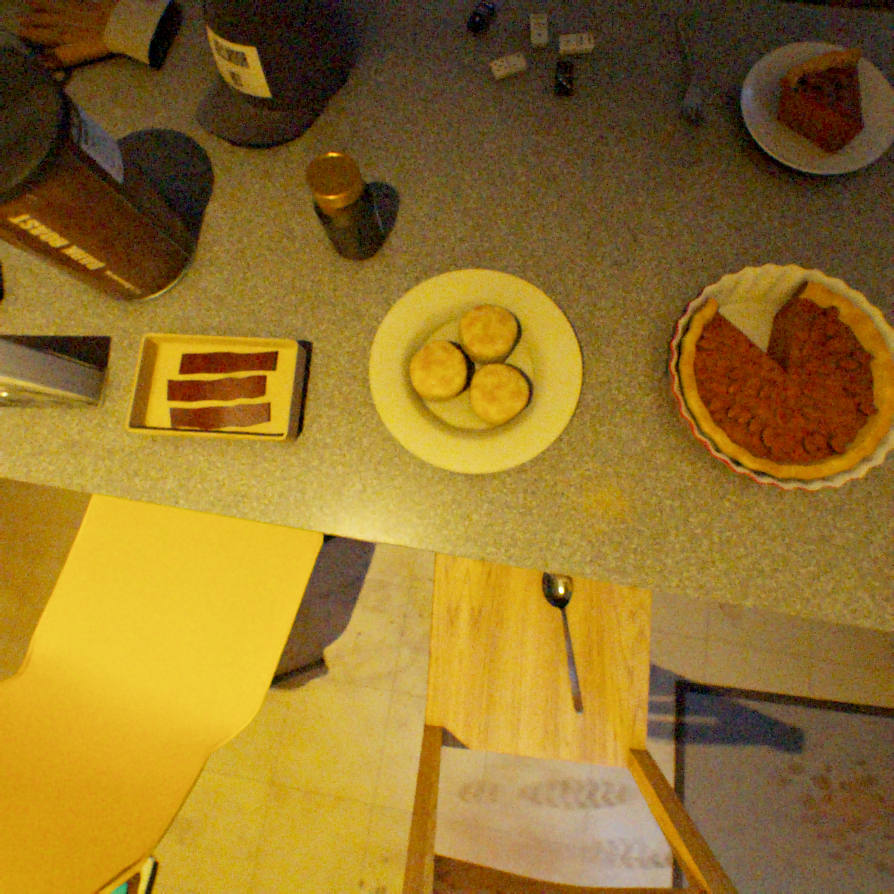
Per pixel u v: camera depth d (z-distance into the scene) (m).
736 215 0.470
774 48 0.506
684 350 0.399
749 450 0.389
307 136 0.501
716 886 0.439
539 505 0.421
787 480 0.382
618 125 0.493
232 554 0.710
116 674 0.675
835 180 0.474
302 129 0.498
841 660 1.070
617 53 0.510
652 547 0.412
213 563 0.712
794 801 1.014
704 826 1.009
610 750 0.645
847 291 0.405
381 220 0.480
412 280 0.466
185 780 0.565
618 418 0.434
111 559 0.707
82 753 0.578
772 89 0.488
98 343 0.463
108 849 0.471
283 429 0.435
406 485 0.428
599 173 0.483
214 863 1.029
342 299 0.465
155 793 0.545
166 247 0.436
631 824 1.021
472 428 0.430
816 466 0.378
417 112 0.503
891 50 0.501
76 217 0.351
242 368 0.444
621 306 0.455
